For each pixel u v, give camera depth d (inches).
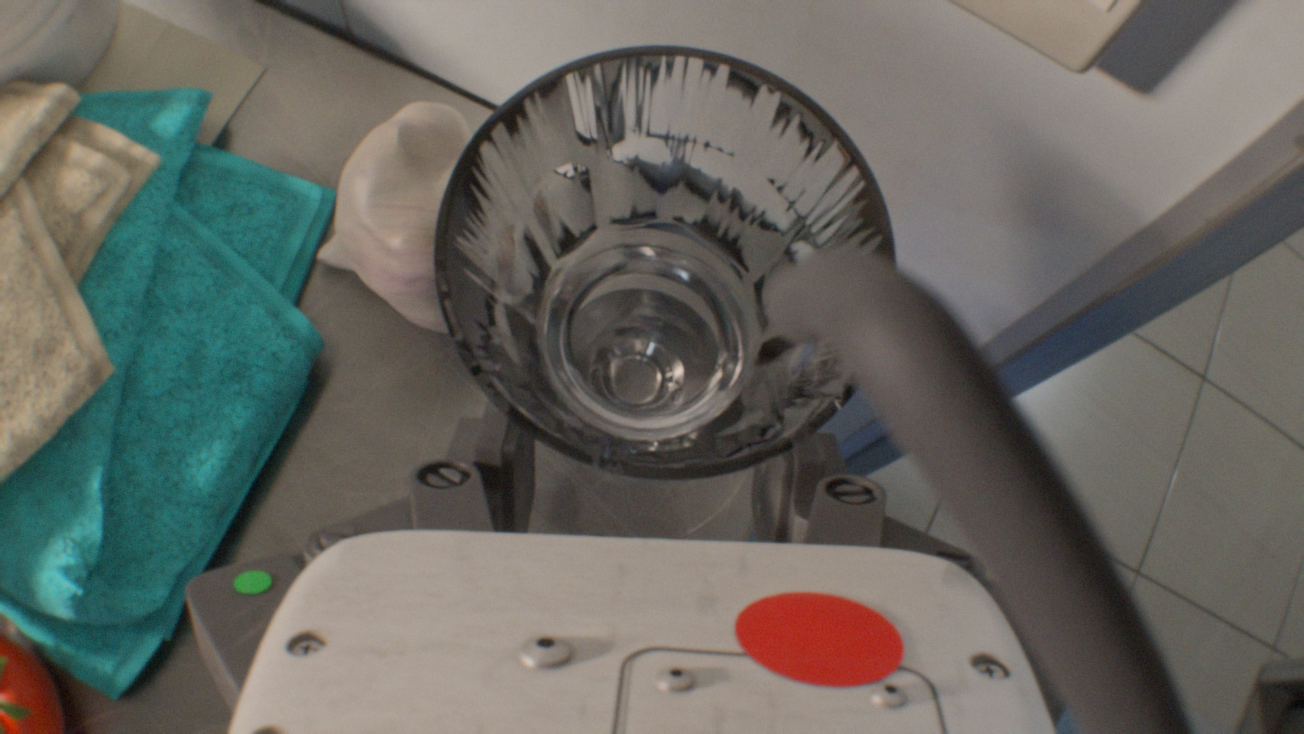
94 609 9.98
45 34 11.53
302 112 13.37
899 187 10.79
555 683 4.28
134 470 11.12
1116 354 51.93
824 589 5.19
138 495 11.06
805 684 4.37
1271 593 49.57
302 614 4.76
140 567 10.84
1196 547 49.83
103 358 10.51
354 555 5.31
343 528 6.27
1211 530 50.13
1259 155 7.07
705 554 5.52
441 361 12.73
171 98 12.53
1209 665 48.29
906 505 49.01
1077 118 8.18
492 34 12.02
